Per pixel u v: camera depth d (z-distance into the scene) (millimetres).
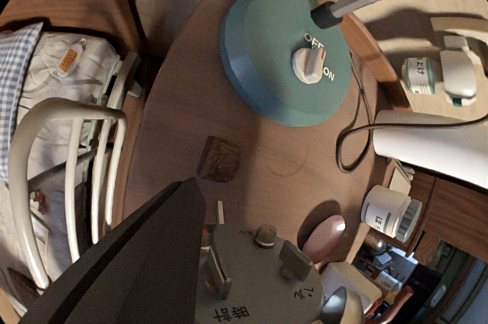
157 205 53
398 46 148
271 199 164
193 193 62
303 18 103
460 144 93
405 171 449
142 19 272
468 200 297
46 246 206
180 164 123
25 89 130
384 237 636
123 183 624
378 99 209
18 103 126
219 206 134
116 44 291
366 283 205
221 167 111
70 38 163
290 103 118
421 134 145
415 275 2610
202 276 68
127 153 608
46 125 190
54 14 92
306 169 173
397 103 219
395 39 140
